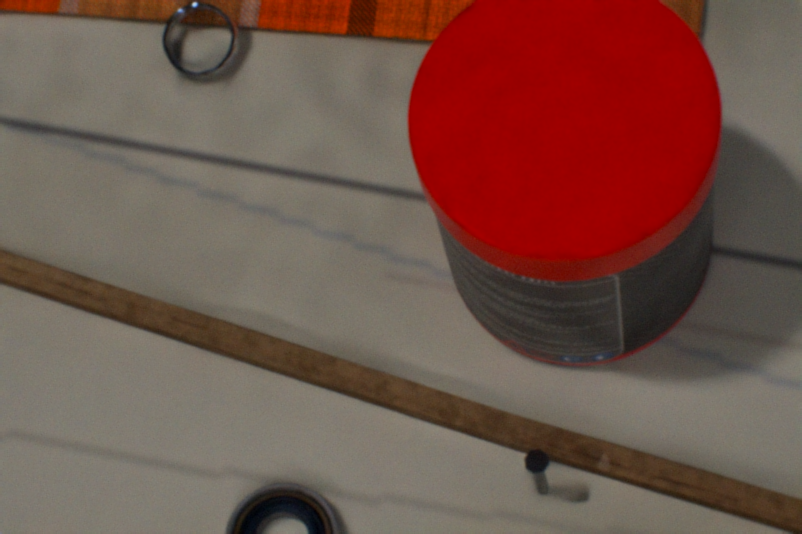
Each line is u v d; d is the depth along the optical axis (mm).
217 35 694
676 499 634
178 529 646
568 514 635
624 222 560
